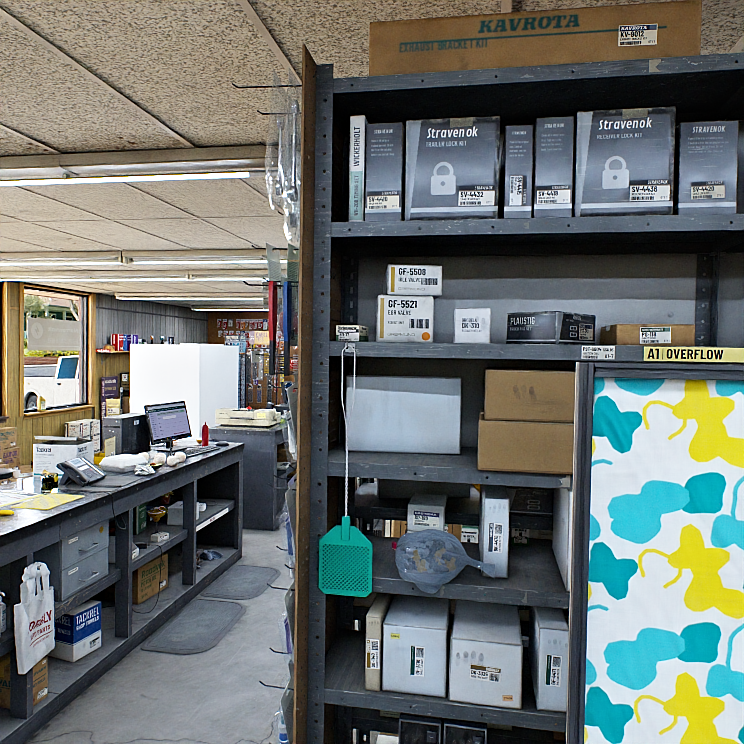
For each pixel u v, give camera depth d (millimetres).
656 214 1236
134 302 10498
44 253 5362
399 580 1330
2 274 6825
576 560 816
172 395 6497
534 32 1285
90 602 3505
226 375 7089
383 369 1631
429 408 1464
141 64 1777
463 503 1705
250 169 2803
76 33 1607
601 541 828
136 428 4631
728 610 801
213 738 2859
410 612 1418
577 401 812
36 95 2011
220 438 6218
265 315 13073
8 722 2800
